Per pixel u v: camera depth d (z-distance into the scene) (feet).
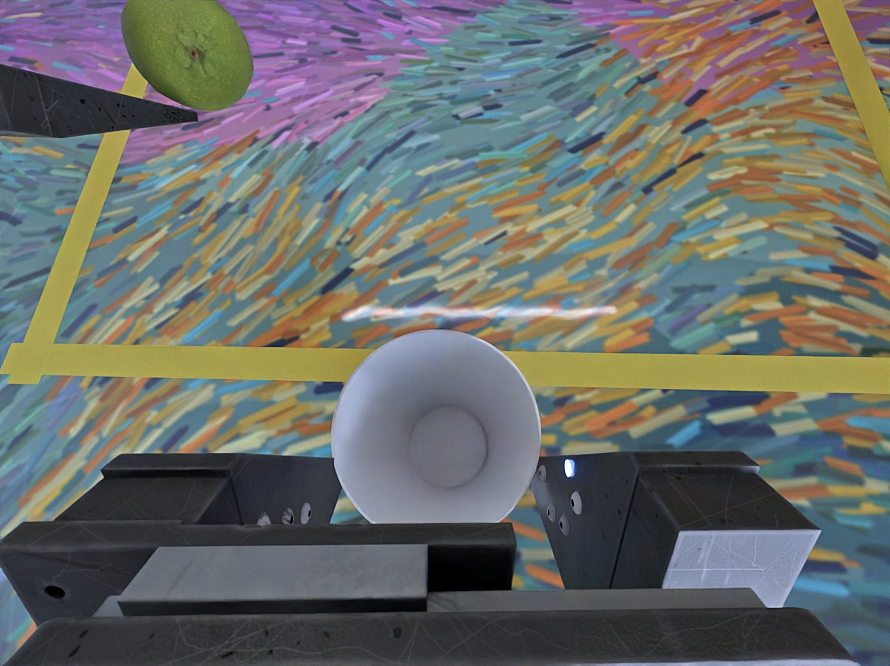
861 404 0.833
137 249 1.065
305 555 0.180
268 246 1.044
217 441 0.883
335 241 1.038
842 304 0.906
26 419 0.924
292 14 1.346
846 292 0.915
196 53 0.637
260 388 0.918
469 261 0.996
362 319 0.960
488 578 0.197
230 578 0.169
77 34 1.375
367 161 1.119
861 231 0.963
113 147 1.190
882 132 1.053
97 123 0.614
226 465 0.246
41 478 0.877
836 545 0.752
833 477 0.790
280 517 0.323
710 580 0.225
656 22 1.237
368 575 0.171
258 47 1.301
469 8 1.306
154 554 0.180
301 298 0.988
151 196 1.121
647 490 0.242
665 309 0.926
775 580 0.226
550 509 0.431
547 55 1.216
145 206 1.111
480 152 1.108
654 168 1.057
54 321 1.005
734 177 1.034
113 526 0.194
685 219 1.001
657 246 0.981
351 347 0.938
